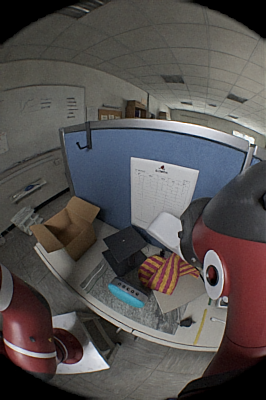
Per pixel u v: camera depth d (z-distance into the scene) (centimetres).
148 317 26.2
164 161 31.9
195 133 23.8
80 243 42.8
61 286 79.1
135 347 40.4
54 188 188.5
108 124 33.6
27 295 11.5
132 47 74.7
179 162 29.9
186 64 105.3
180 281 36.8
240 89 111.4
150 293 34.0
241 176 6.1
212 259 7.7
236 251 5.3
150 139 30.5
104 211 59.0
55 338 14.4
